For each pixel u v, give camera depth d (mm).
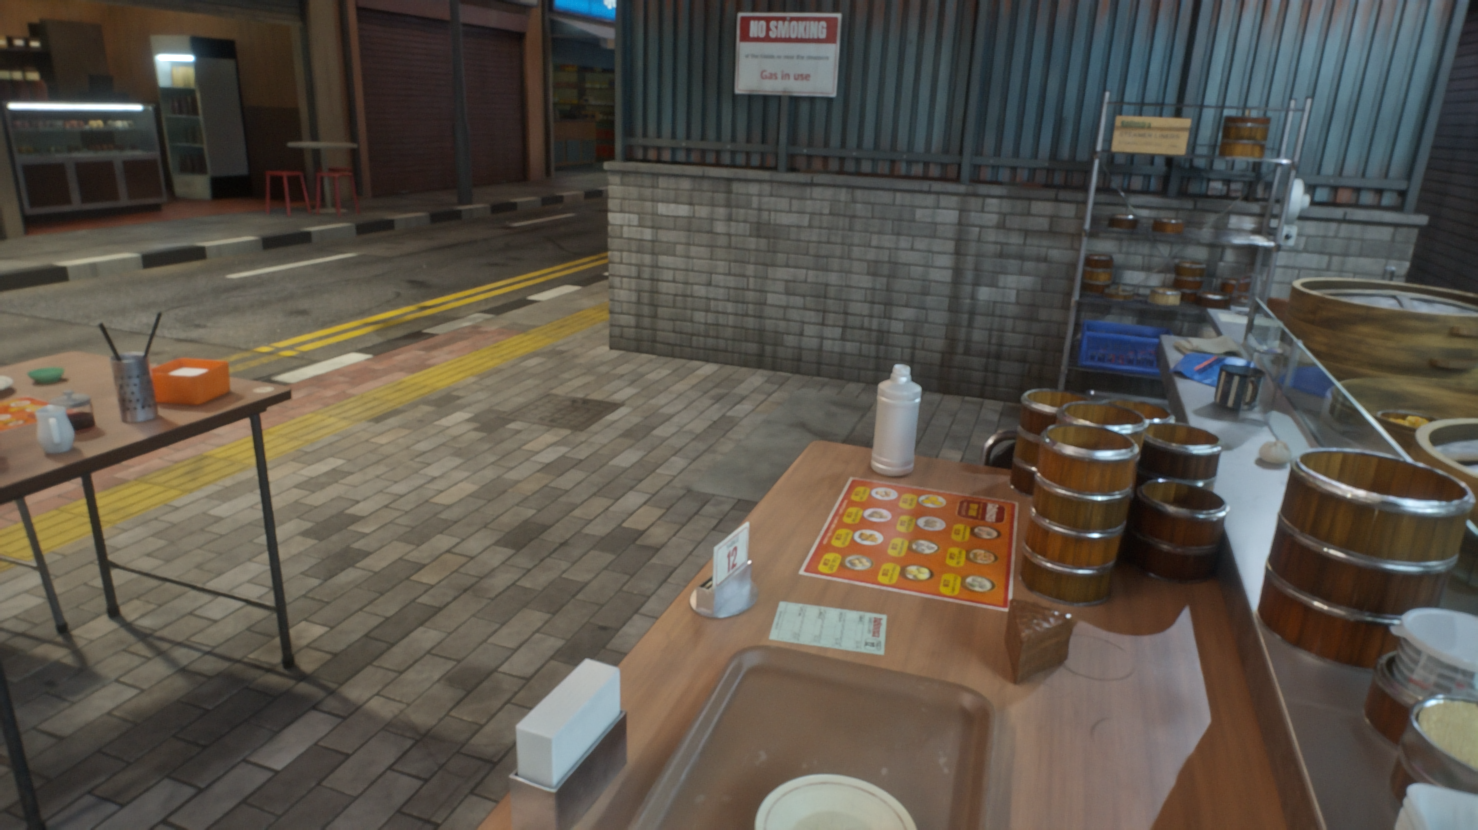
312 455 3824
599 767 918
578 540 3181
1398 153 4111
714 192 5133
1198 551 1389
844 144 4944
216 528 3158
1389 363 2043
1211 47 4254
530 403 4582
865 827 881
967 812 921
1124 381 4683
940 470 1819
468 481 3629
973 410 4759
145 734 2142
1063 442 1377
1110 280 4414
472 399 4611
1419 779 804
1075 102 4490
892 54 4711
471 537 3169
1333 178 4208
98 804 1928
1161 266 4471
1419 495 1110
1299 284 2282
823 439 4247
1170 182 4402
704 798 928
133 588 2760
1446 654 877
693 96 5124
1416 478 1112
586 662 944
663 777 928
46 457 1756
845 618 1274
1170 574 1407
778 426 4396
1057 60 4464
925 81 4695
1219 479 1610
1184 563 1397
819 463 1830
